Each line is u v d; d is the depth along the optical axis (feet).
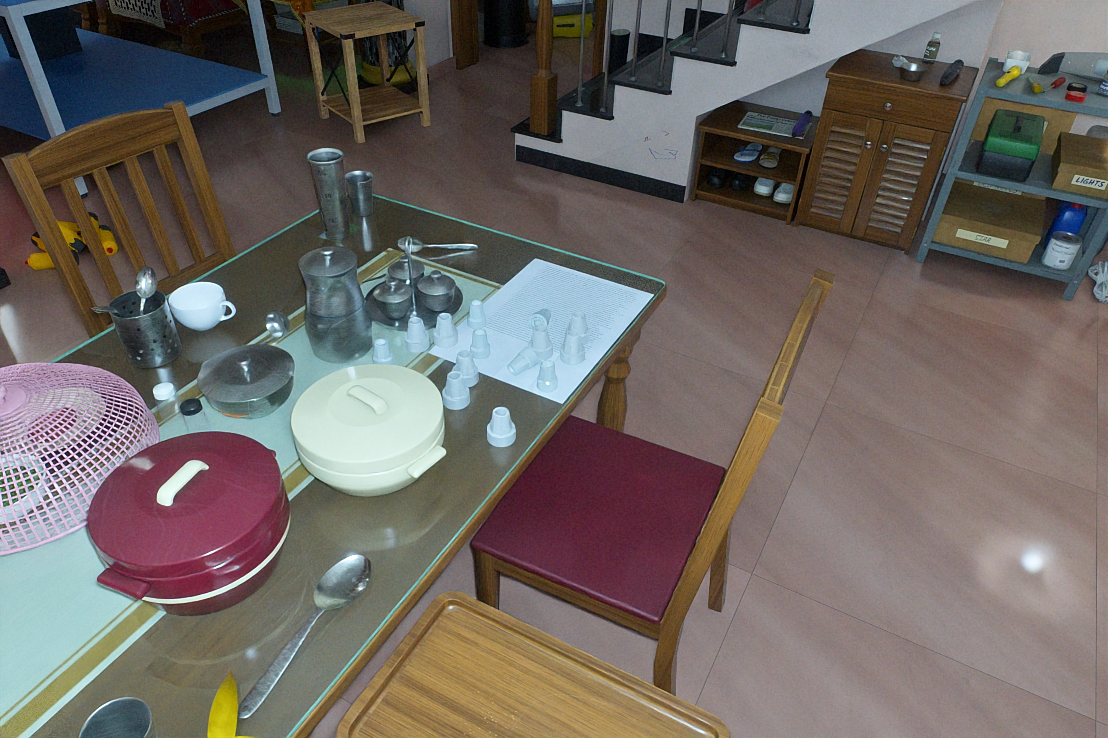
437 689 3.229
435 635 3.424
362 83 15.596
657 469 5.648
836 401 8.586
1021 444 8.118
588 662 3.283
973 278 10.696
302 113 14.817
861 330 9.661
